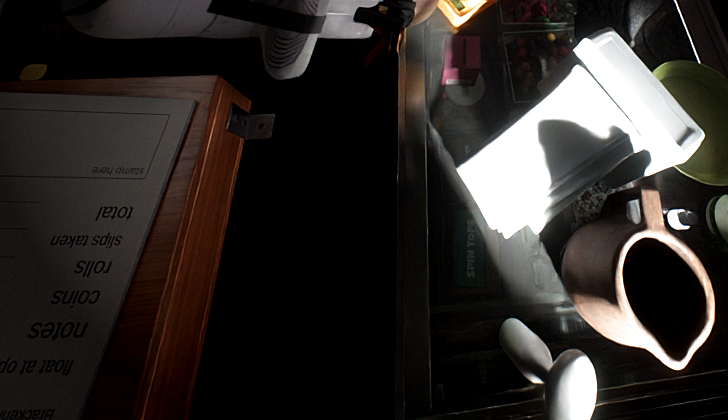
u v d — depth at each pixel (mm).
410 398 473
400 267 531
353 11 353
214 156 431
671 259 462
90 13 210
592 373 356
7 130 385
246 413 387
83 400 302
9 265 335
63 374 307
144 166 384
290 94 545
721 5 1492
